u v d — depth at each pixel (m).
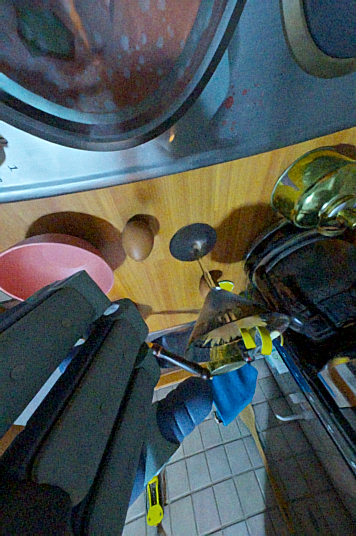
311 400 0.325
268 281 0.272
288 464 0.730
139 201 0.238
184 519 0.682
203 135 0.201
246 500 0.692
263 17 0.161
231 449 0.758
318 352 0.333
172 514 0.690
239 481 0.715
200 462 0.746
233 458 0.745
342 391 0.229
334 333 0.242
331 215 0.231
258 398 0.842
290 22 0.164
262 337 0.220
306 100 0.205
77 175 0.200
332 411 0.277
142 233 0.233
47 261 0.262
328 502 0.685
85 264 0.281
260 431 0.782
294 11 0.160
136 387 0.058
